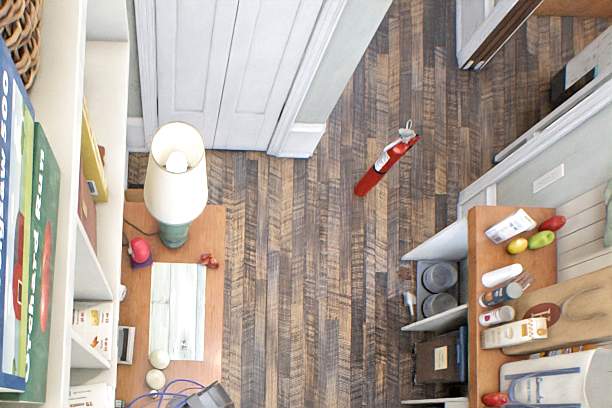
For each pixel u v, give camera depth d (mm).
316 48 1323
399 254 1847
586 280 1085
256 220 1852
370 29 1264
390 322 1830
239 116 1650
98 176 516
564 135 1378
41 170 249
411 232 1853
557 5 1864
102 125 585
